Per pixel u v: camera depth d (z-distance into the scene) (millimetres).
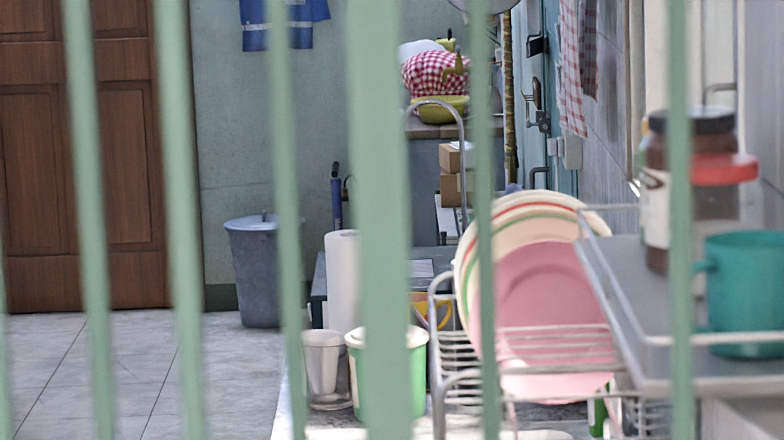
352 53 921
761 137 2075
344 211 7789
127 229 7889
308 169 7759
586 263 1996
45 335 7588
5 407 957
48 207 7872
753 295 1591
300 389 1053
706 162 1820
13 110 7803
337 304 3635
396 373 948
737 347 1604
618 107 3403
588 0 3505
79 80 1024
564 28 3506
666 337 1554
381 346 945
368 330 944
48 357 7254
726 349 1611
